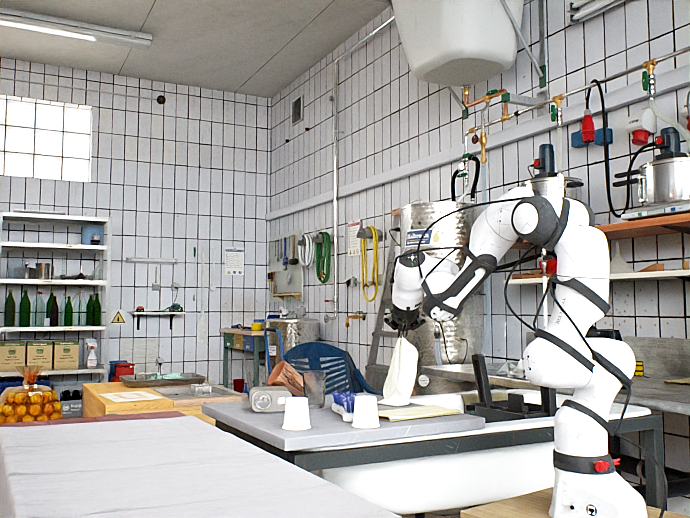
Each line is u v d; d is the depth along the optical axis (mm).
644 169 2665
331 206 5883
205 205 6912
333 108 5917
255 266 7118
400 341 2044
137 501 1091
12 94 6149
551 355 1417
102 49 5949
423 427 1658
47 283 6153
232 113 7115
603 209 3209
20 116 6286
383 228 5020
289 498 1108
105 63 6290
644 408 2104
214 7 5118
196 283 6813
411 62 3731
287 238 6683
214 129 7012
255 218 7155
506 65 3581
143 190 6633
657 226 2619
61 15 5256
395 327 1991
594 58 3291
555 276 1482
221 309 6913
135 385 4291
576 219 1492
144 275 6581
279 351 5603
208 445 1536
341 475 1691
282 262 6786
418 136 4680
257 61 6241
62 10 5168
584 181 3320
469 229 3647
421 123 4648
